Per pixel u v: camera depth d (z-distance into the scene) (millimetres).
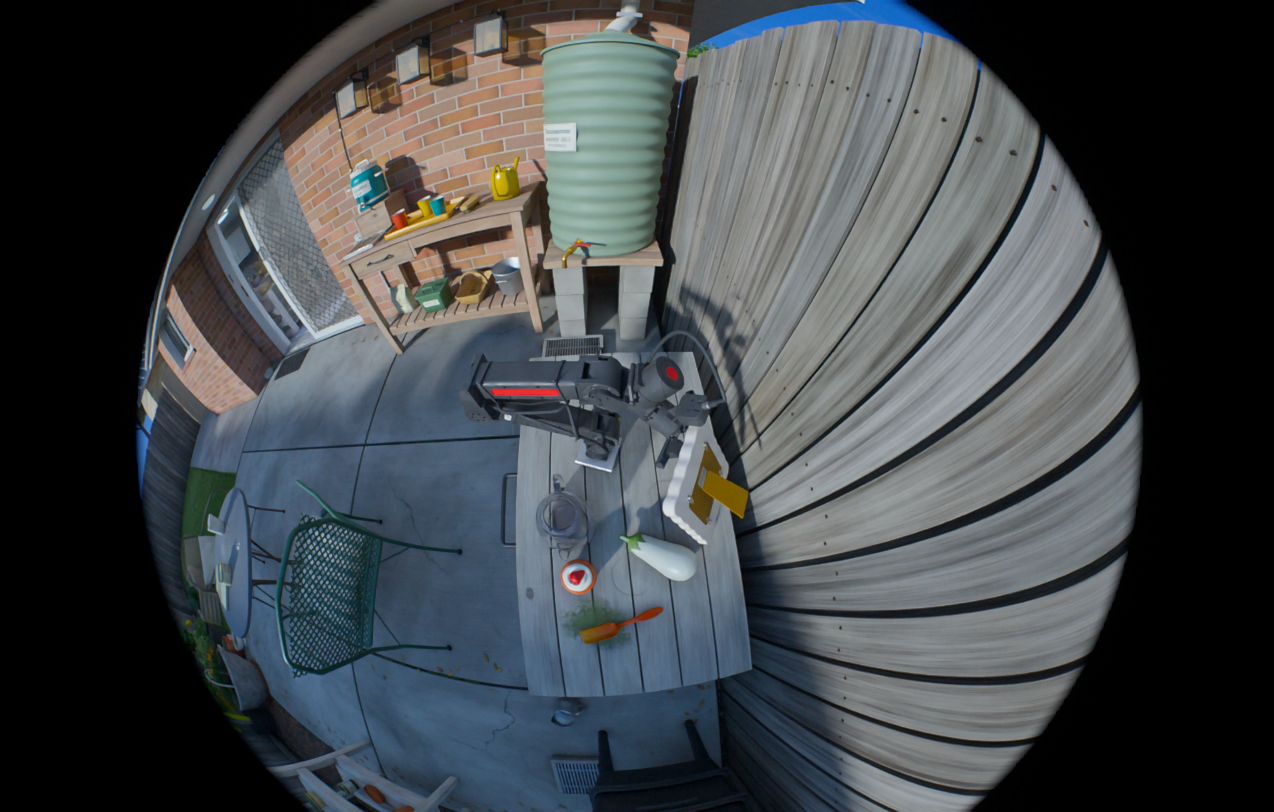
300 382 1340
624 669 487
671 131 971
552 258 1133
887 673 227
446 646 820
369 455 1176
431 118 592
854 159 228
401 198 902
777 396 618
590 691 454
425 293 1265
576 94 494
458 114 642
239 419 1017
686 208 1048
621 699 824
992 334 129
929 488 236
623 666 491
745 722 622
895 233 226
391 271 1361
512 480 1224
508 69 496
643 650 512
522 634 502
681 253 1223
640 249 1197
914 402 262
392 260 952
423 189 964
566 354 1575
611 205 927
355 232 966
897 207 202
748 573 761
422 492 1138
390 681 652
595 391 444
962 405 186
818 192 341
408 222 921
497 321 1684
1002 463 129
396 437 1249
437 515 1101
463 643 853
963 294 162
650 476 705
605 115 578
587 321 1719
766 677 573
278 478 949
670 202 1272
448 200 1056
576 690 452
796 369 536
